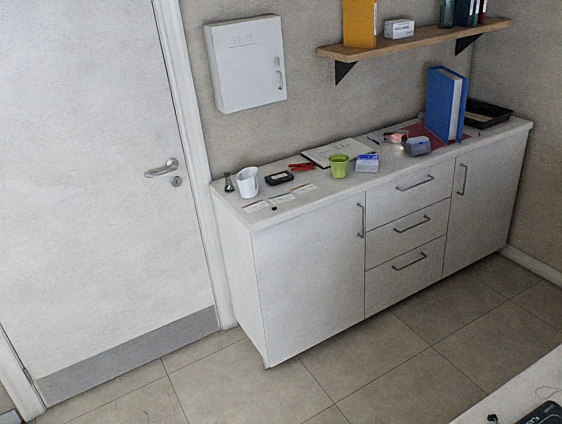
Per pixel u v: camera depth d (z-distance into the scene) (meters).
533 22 2.269
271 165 2.183
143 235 2.030
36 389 2.083
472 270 2.786
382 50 1.977
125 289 2.095
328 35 2.102
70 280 1.941
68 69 1.617
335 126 2.339
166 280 2.190
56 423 2.077
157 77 1.784
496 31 2.459
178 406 2.107
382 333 2.400
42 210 1.767
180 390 2.183
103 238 1.940
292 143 2.245
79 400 2.177
